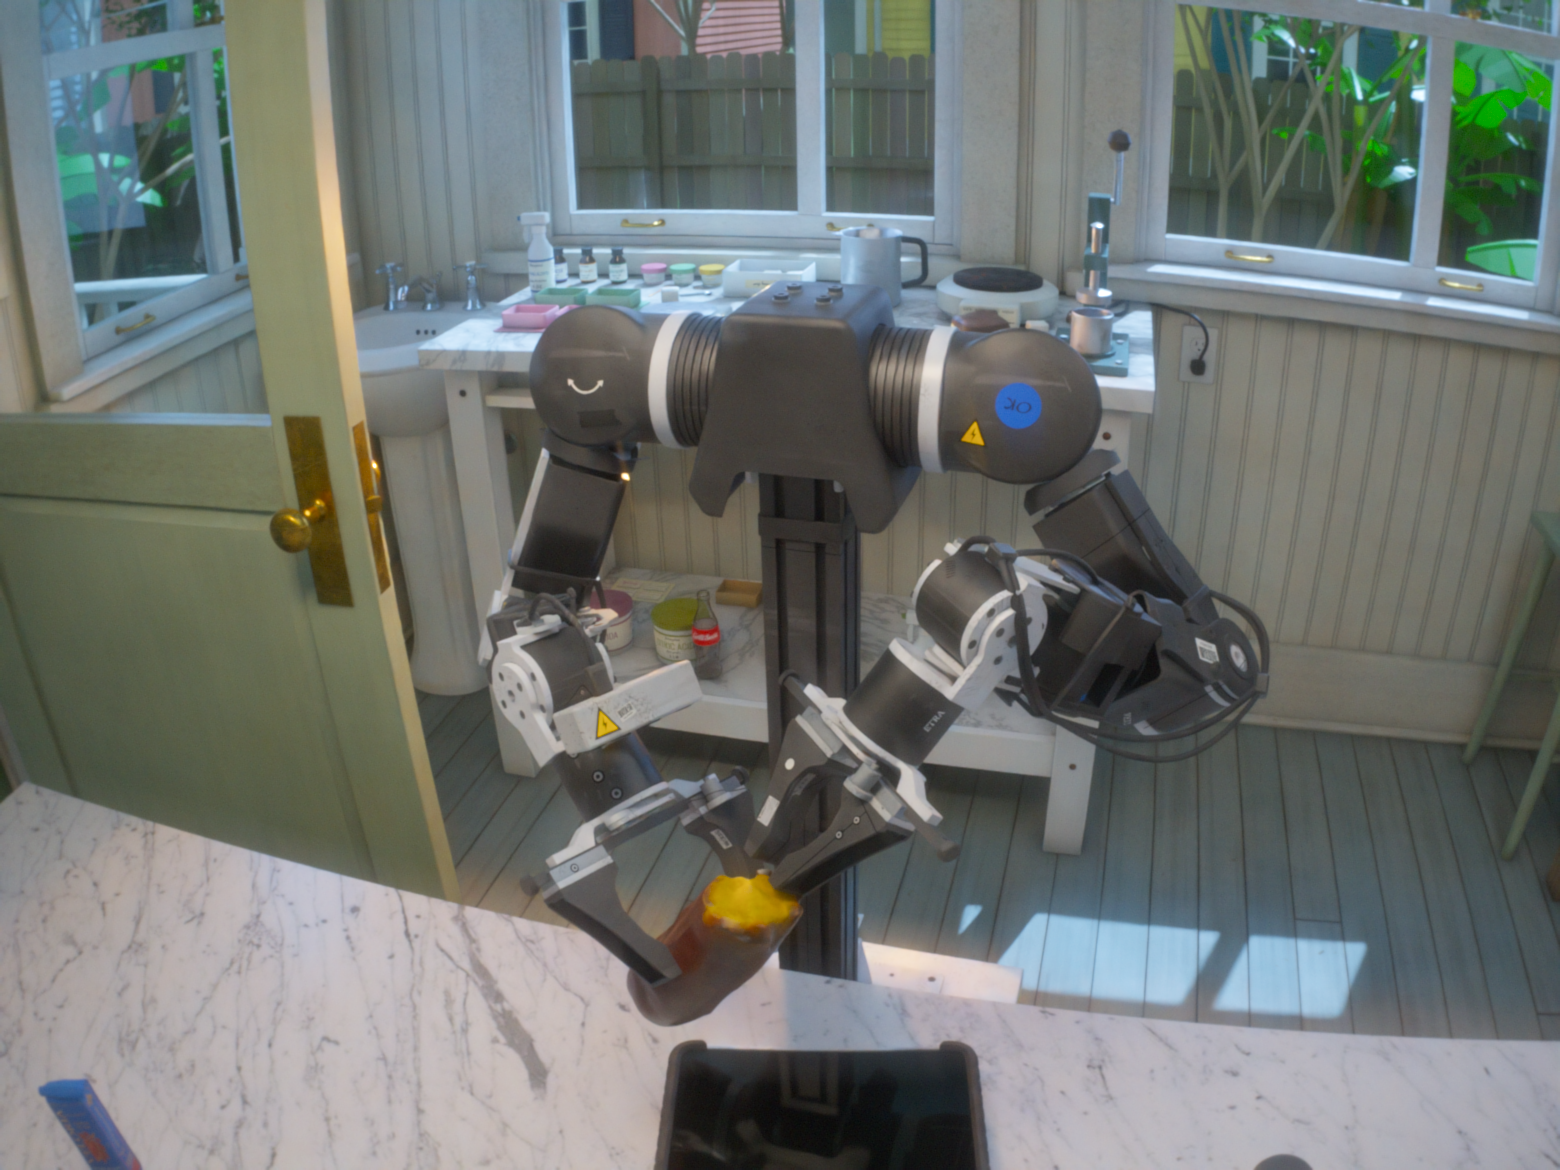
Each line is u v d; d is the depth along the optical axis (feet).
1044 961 6.360
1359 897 6.653
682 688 2.379
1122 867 7.039
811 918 3.499
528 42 7.407
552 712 2.384
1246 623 8.128
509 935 3.277
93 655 5.043
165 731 5.149
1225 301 7.040
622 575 8.776
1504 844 6.962
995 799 7.676
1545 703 7.732
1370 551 7.664
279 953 3.152
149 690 5.048
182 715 5.066
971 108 6.948
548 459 3.006
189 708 5.032
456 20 7.434
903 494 2.801
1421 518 7.466
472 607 8.747
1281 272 7.095
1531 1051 2.699
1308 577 7.862
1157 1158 2.557
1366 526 7.595
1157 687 2.448
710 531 8.800
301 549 4.187
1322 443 7.426
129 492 4.534
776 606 3.042
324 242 3.851
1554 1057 2.666
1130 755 2.384
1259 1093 2.706
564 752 2.380
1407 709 8.037
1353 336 7.060
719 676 7.540
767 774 7.952
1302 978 6.104
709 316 2.856
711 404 2.750
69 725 5.330
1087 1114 2.696
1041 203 7.189
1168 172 6.996
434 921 3.315
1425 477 7.336
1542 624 7.549
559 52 7.502
